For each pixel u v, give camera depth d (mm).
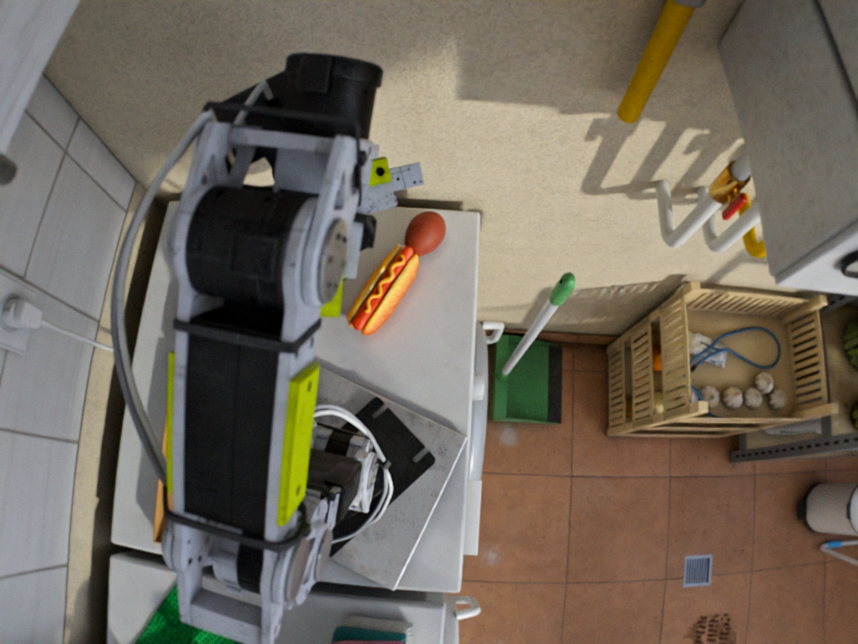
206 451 263
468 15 504
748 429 1332
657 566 1483
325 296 249
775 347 1232
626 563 1489
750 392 1168
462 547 726
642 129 658
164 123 699
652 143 684
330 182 237
